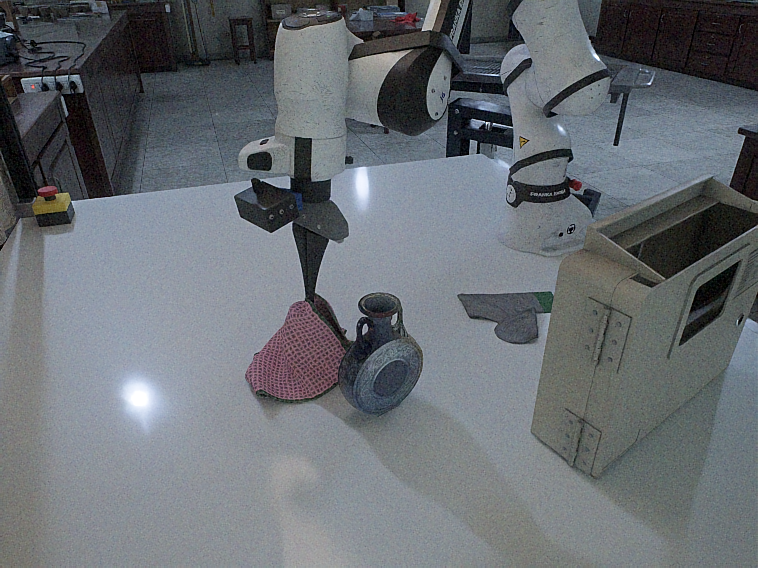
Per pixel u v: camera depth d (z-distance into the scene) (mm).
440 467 682
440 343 897
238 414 766
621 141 4743
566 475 669
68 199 1336
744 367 836
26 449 717
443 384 813
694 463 682
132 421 757
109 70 4374
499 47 9370
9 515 633
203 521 622
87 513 633
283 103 644
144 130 5261
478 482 662
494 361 856
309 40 604
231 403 785
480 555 583
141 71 7793
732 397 780
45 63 3225
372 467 684
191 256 1168
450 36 671
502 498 643
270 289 1049
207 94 6569
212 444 720
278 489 658
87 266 1138
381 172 1594
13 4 7375
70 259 1165
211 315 977
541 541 595
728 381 809
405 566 573
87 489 662
